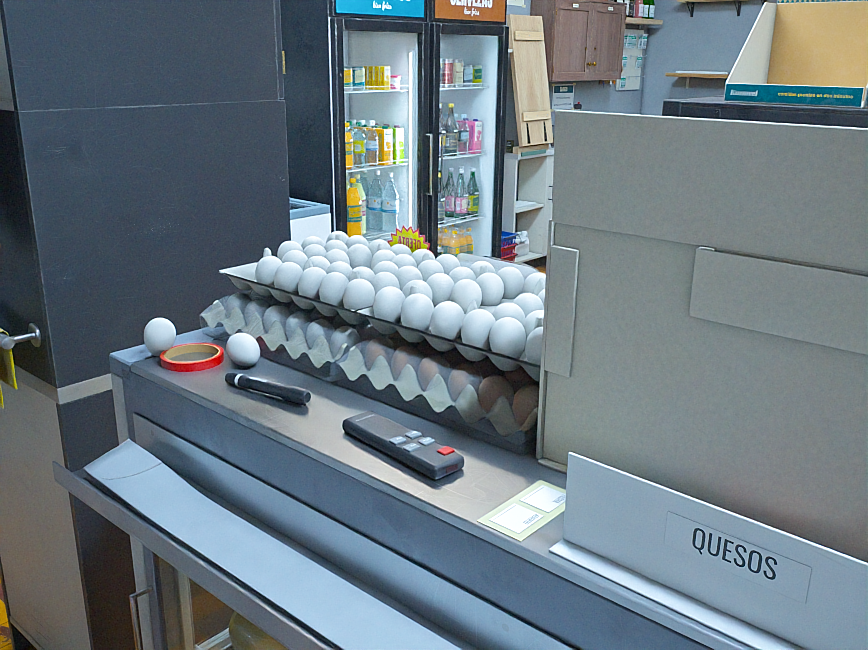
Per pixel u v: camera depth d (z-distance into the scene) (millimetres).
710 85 7019
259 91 1866
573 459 706
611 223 752
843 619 575
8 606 2211
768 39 2343
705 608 644
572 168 764
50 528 1872
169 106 1709
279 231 1994
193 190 1793
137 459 1097
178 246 1795
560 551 716
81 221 1620
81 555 1777
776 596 606
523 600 740
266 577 883
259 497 990
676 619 637
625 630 671
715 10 6852
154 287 1772
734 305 689
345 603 841
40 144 1530
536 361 914
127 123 1648
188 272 1827
